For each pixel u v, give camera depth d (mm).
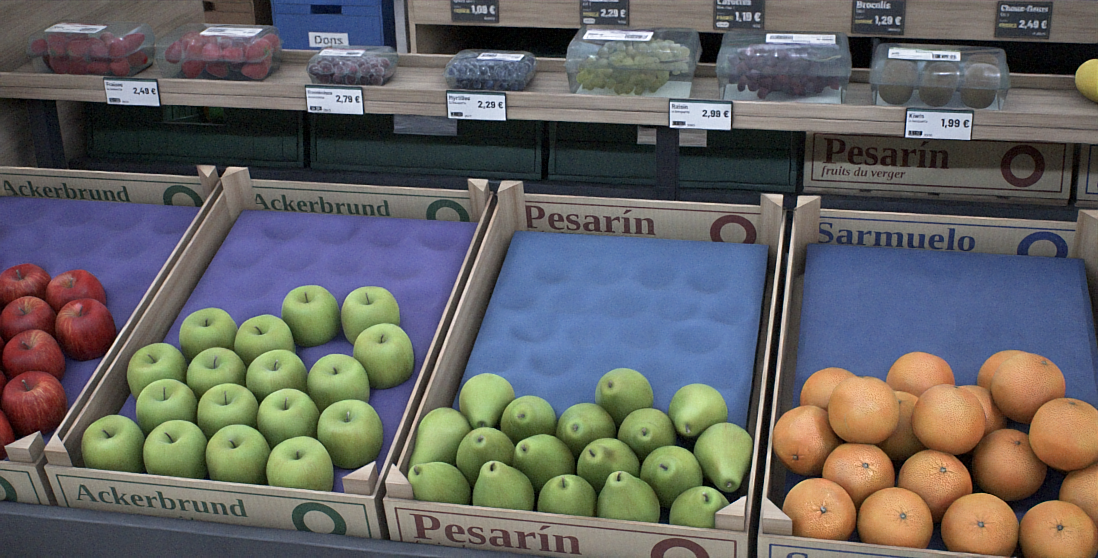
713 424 1695
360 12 5016
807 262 1984
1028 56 5175
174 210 2192
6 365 1859
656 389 1811
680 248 2037
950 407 1576
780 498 1718
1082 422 1533
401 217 2153
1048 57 5163
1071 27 4273
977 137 2002
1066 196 2252
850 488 1581
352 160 2480
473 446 1636
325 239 2116
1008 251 1983
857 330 1863
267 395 1786
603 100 2091
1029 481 1580
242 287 2039
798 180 2416
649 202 2050
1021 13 4280
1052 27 4284
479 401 1732
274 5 5071
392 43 5133
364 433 1705
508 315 1948
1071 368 1777
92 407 1807
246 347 1841
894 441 1641
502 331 1922
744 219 2036
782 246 1961
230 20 5127
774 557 1563
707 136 2348
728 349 1861
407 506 1629
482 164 2434
